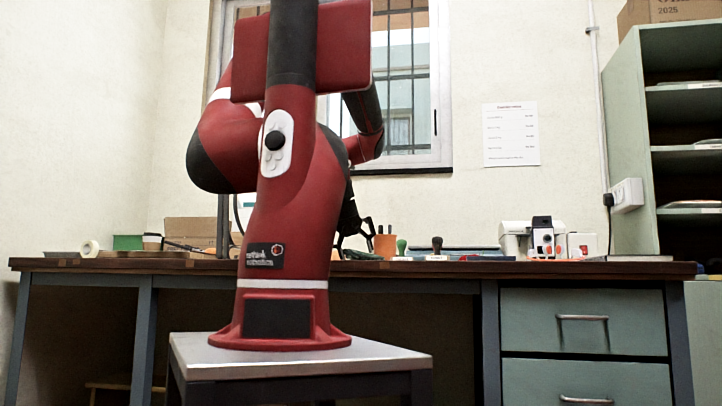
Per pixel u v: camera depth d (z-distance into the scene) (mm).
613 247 1771
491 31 2005
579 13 1944
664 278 1089
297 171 730
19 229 1525
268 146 735
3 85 1479
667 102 1573
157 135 2242
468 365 1802
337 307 1938
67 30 1733
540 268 1135
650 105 1602
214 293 2053
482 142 1934
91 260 1380
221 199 1415
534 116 1906
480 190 1904
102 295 1883
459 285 1197
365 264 1220
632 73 1545
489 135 1929
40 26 1617
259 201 727
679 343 1077
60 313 1678
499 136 1920
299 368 554
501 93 1953
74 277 1419
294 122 748
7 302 1478
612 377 1097
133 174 2085
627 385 1088
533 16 1980
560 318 1111
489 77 1974
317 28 822
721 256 1679
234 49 874
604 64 1890
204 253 1506
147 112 2190
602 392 1096
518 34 1980
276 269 685
